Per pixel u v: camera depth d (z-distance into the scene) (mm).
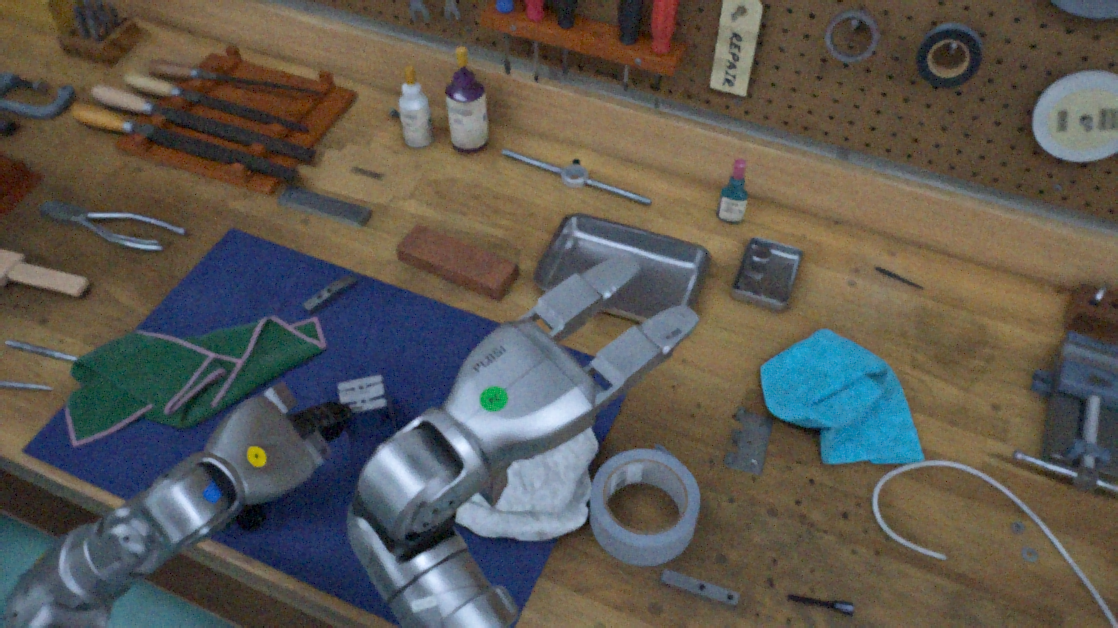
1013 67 997
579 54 1225
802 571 943
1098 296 1104
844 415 1026
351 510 595
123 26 1478
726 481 1008
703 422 1055
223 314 1150
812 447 1035
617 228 1212
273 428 806
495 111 1373
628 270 653
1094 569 945
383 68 1405
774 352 1118
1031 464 1022
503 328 610
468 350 1116
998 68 1005
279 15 1415
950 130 1082
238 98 1402
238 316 1148
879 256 1218
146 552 722
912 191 1171
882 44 1040
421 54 1352
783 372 1079
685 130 1251
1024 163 1073
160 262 1207
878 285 1186
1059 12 937
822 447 1014
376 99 1421
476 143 1329
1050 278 1180
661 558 935
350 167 1321
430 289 1179
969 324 1147
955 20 987
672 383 1089
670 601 923
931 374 1099
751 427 1048
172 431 1043
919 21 1004
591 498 943
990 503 992
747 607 919
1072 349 1071
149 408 1045
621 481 990
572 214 1223
